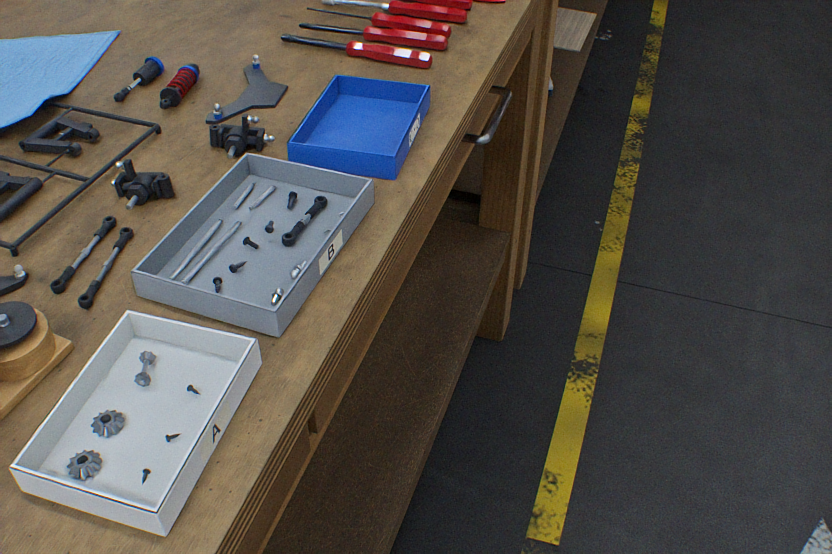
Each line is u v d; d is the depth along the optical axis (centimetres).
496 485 121.2
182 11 73.7
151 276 41.7
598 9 226.7
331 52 66.7
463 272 120.9
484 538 114.0
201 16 72.7
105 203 49.5
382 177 52.0
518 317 150.0
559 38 208.4
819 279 160.4
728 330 148.3
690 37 253.3
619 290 156.5
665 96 220.2
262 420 36.7
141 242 46.5
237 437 35.9
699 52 244.5
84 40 68.1
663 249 166.8
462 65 65.2
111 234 47.1
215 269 44.4
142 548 31.3
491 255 124.2
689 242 168.9
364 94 60.0
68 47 67.0
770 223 175.1
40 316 38.6
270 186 50.8
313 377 38.8
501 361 141.3
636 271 161.1
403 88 59.0
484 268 121.8
